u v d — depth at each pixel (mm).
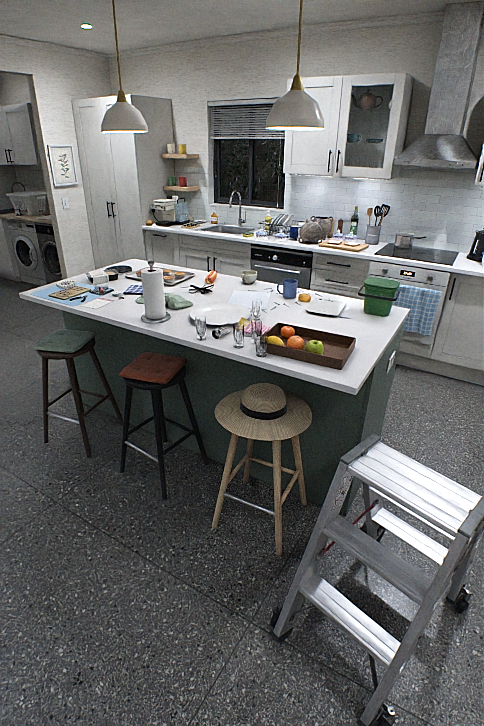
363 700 1366
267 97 3685
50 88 3916
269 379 1984
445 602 1677
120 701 1359
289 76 3513
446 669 1447
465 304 3022
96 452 2512
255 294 2348
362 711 1337
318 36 3267
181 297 2272
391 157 3086
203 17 3070
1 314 4534
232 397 1851
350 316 2064
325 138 3283
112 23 3192
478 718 1305
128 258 4622
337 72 3310
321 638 1556
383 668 1457
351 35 3146
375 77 2917
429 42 2910
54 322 4330
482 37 2739
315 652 1511
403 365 3531
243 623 1609
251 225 4300
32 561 1838
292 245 3505
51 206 4343
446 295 3060
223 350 1715
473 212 3218
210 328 1916
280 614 1493
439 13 2769
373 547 1313
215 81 3868
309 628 1591
